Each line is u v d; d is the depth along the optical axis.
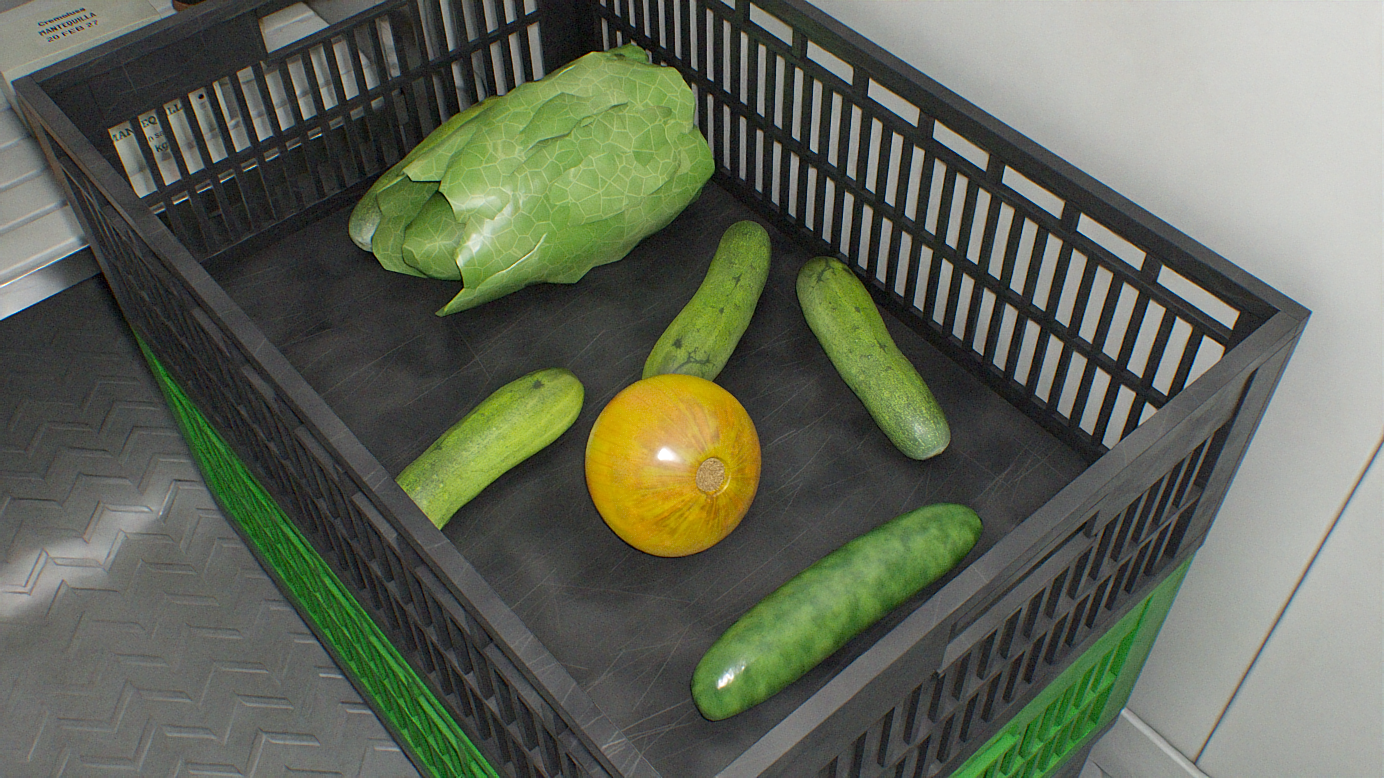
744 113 0.942
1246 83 0.641
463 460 0.805
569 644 0.766
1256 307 0.672
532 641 0.547
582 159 0.895
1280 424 0.733
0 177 1.259
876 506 0.825
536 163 0.882
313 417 0.624
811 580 0.742
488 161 0.880
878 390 0.838
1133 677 0.916
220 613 1.149
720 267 0.906
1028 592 0.619
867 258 0.957
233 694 1.100
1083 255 0.785
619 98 0.912
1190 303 0.719
